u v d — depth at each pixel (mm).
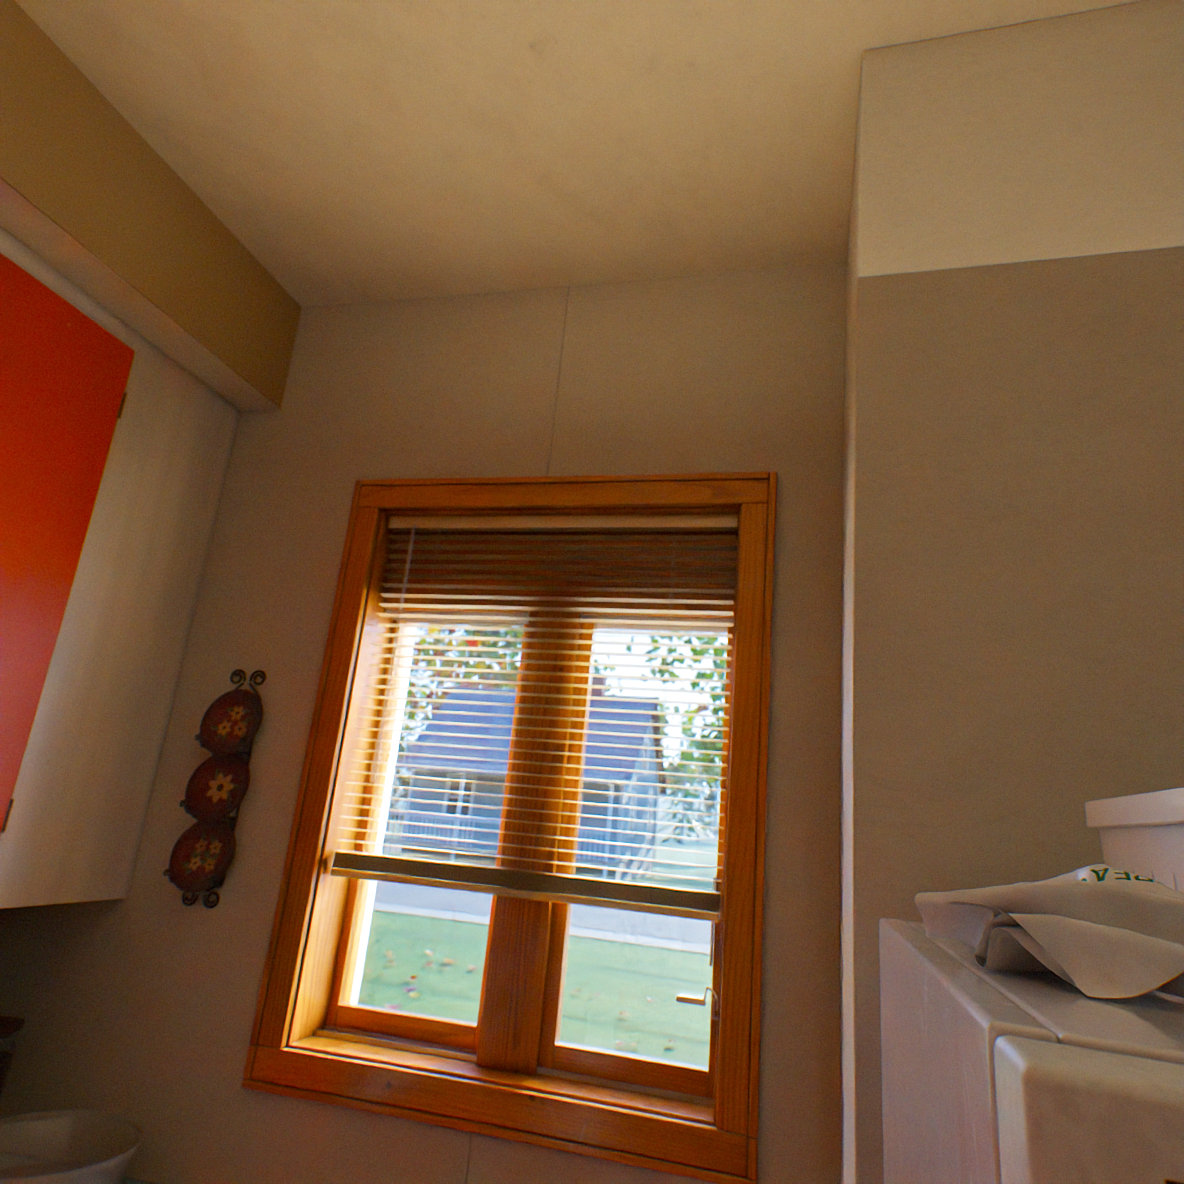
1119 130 1069
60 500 1432
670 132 1365
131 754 1612
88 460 1484
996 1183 305
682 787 1457
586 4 1174
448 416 1749
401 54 1277
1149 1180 249
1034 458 978
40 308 1394
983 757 901
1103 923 456
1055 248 1045
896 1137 640
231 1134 1437
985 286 1054
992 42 1151
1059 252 1043
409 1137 1364
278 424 1855
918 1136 513
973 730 911
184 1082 1483
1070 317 1016
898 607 968
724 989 1294
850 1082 920
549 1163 1302
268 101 1387
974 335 1039
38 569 1395
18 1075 1565
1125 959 414
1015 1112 274
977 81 1140
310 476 1793
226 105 1405
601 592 1616
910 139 1141
